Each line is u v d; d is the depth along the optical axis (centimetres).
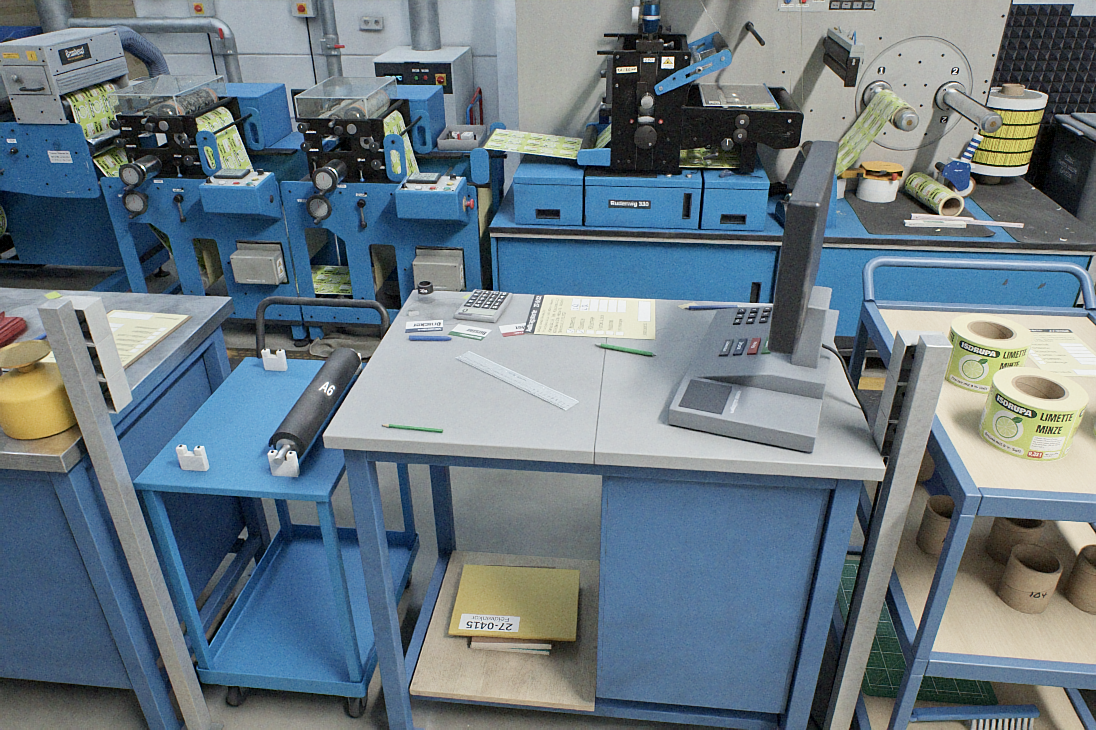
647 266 336.8
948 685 187.7
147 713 193.0
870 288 190.0
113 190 349.3
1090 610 156.7
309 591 223.6
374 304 207.4
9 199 414.5
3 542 171.3
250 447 177.6
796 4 333.4
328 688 193.1
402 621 232.5
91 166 345.0
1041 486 131.3
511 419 151.8
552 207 327.7
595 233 327.3
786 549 154.3
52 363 161.2
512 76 525.5
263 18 571.4
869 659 194.4
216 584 246.0
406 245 346.5
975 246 312.5
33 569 174.5
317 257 413.1
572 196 324.5
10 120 393.1
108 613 176.5
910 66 340.5
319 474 168.8
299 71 587.0
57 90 329.8
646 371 166.9
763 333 167.3
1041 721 179.5
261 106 381.3
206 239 373.9
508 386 162.2
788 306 133.0
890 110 312.6
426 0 532.2
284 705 208.3
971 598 160.9
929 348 126.9
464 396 159.1
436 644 203.1
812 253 127.9
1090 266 312.2
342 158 337.3
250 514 238.7
